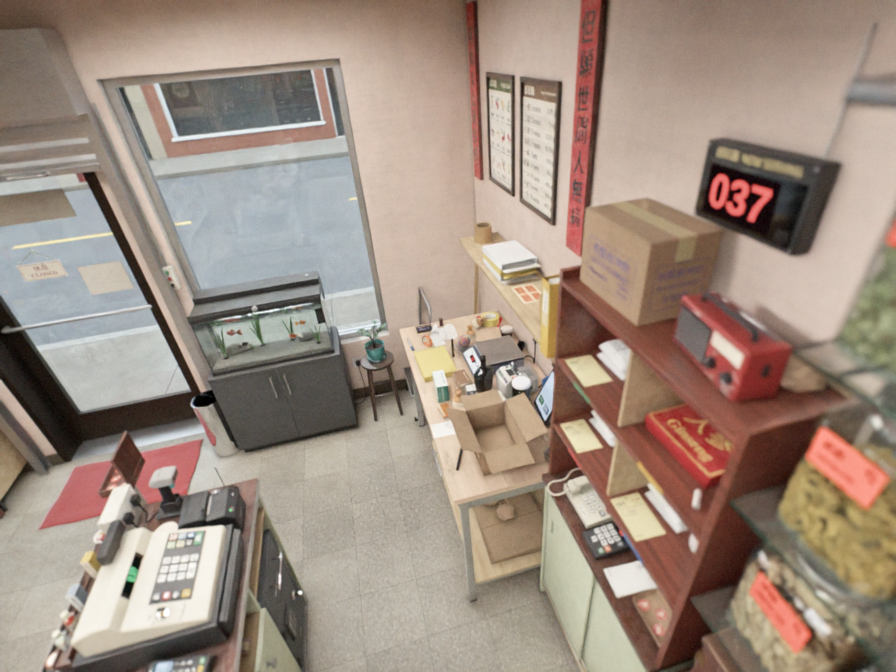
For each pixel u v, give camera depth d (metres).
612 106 1.491
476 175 3.004
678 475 1.158
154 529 1.793
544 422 2.229
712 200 1.107
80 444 3.619
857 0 0.777
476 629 2.299
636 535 1.356
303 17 2.476
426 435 3.451
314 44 2.549
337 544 2.748
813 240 0.934
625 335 1.158
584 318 1.543
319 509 2.966
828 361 0.954
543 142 2.010
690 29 1.127
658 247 1.074
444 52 2.728
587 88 1.564
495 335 2.956
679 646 1.281
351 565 2.630
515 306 2.092
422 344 2.930
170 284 2.964
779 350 0.863
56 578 2.694
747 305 1.127
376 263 3.304
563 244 2.035
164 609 1.344
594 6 1.436
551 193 2.034
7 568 2.772
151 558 1.492
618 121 1.477
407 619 2.363
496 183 2.682
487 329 3.023
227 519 1.691
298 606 2.305
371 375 3.415
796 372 0.910
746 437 0.825
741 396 0.915
